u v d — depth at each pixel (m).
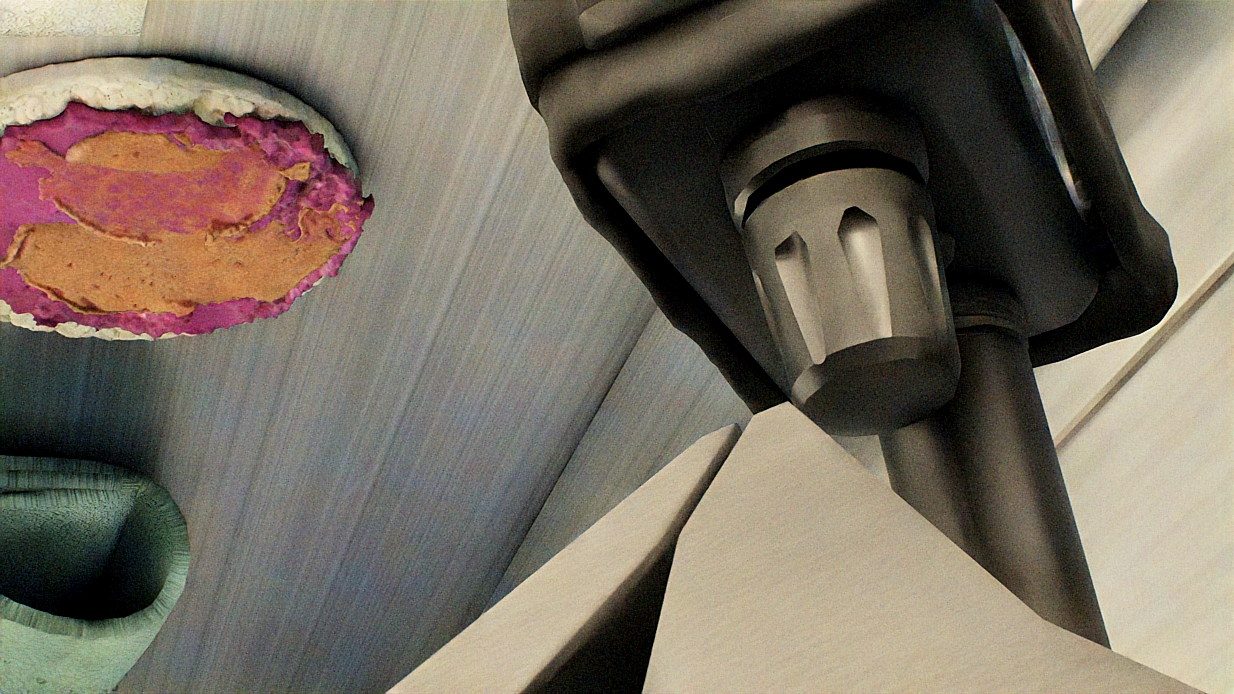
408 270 0.470
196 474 0.540
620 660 0.062
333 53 0.399
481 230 0.460
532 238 0.466
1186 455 0.327
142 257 0.431
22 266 0.427
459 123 0.424
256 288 0.447
